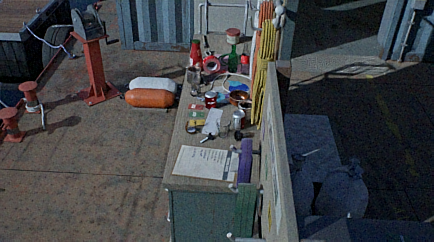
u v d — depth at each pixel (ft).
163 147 10.951
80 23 11.209
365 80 13.896
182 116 7.575
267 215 3.988
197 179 6.281
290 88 13.415
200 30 10.558
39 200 9.398
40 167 10.265
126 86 12.845
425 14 14.084
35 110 12.066
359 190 8.178
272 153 3.757
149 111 12.177
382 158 10.745
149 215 9.101
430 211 9.307
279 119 3.782
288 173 3.215
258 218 5.991
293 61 14.823
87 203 9.344
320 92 13.251
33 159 10.494
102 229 8.777
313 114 12.272
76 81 13.542
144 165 10.383
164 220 8.997
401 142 11.294
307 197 8.201
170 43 15.145
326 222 5.618
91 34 11.652
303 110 12.429
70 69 14.161
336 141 10.554
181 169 6.428
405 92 13.335
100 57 12.105
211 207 6.514
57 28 16.809
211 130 7.253
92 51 11.843
